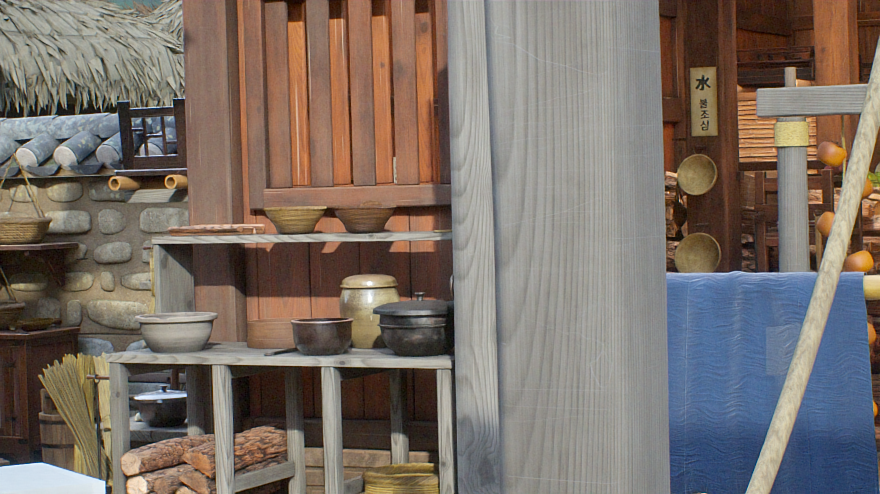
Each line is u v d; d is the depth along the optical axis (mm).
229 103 7106
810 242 8569
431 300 6349
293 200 7009
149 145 9535
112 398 6702
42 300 9994
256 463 6799
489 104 1395
